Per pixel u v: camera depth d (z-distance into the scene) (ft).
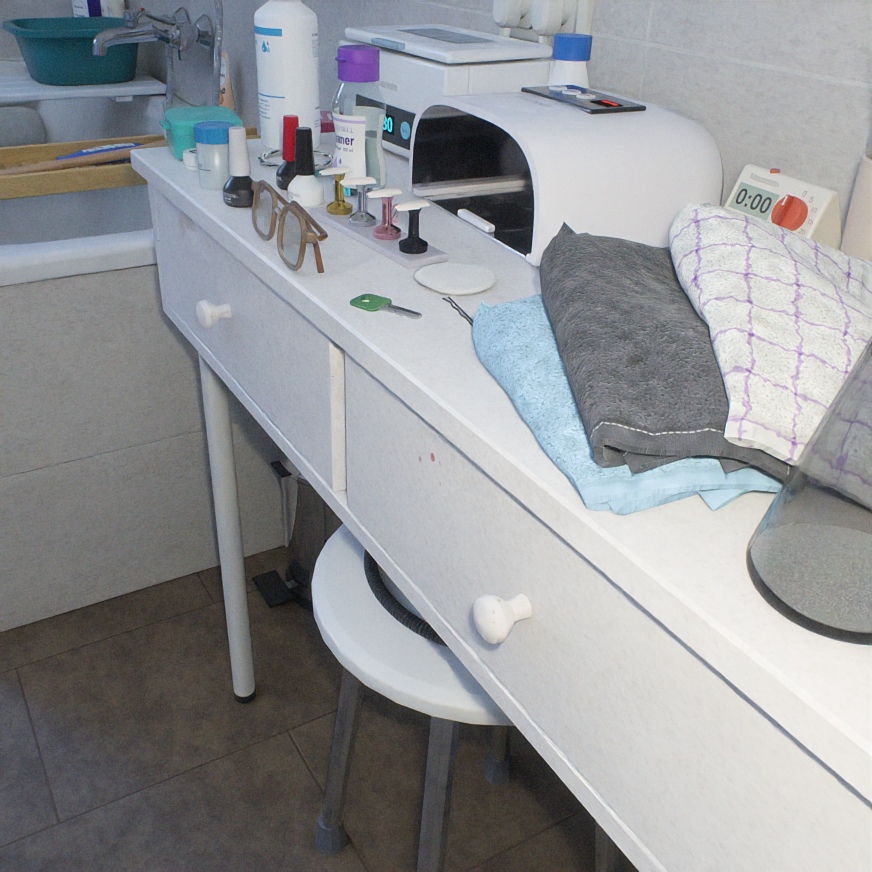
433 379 1.620
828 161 2.371
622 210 2.161
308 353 2.142
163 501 4.691
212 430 3.472
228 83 5.781
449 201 2.574
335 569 2.702
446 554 1.756
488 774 3.870
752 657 1.044
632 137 2.164
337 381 2.067
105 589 4.753
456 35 2.980
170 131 2.898
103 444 4.372
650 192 2.179
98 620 4.662
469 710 2.269
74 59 6.710
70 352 4.085
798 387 1.233
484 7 3.474
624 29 2.880
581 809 3.779
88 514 4.502
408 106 2.862
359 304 1.893
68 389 4.158
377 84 2.979
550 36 3.142
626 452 1.271
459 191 2.661
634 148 2.152
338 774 3.329
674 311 1.411
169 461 4.602
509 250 2.245
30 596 4.544
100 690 4.252
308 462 2.345
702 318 1.350
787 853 1.125
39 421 4.156
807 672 1.018
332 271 2.079
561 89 2.422
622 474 1.272
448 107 2.470
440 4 3.725
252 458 4.855
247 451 4.818
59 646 4.491
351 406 1.992
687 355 1.314
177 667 4.396
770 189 2.185
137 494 4.594
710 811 1.238
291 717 4.150
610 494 1.243
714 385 1.268
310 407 2.216
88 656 4.439
